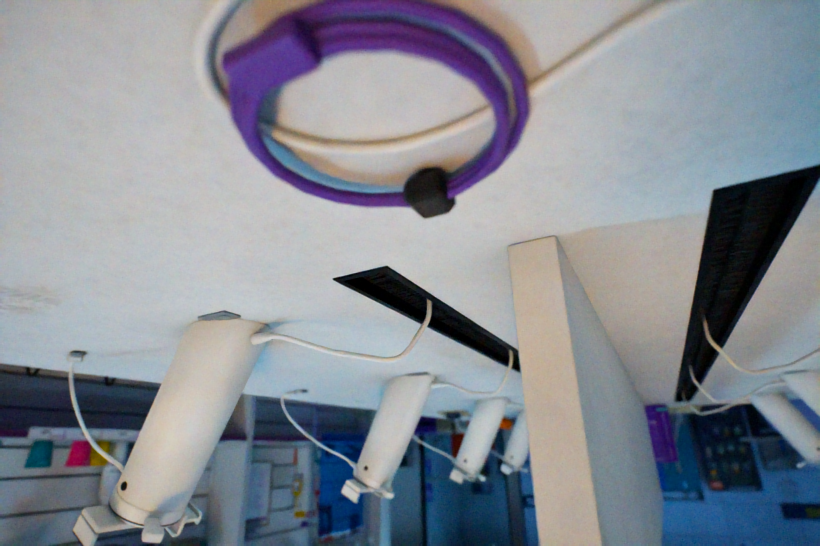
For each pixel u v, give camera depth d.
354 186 0.181
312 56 0.103
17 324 0.342
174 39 0.116
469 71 0.112
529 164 0.171
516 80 0.122
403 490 7.913
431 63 0.125
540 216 0.209
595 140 0.159
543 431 0.202
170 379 0.343
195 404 0.338
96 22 0.110
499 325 0.387
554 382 0.206
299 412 2.891
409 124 0.148
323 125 0.147
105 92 0.131
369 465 0.602
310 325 0.369
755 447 9.311
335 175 0.173
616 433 0.322
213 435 0.352
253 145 0.136
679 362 0.587
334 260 0.248
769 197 0.234
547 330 0.214
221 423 0.355
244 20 0.111
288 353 0.465
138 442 0.341
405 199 0.168
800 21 0.116
